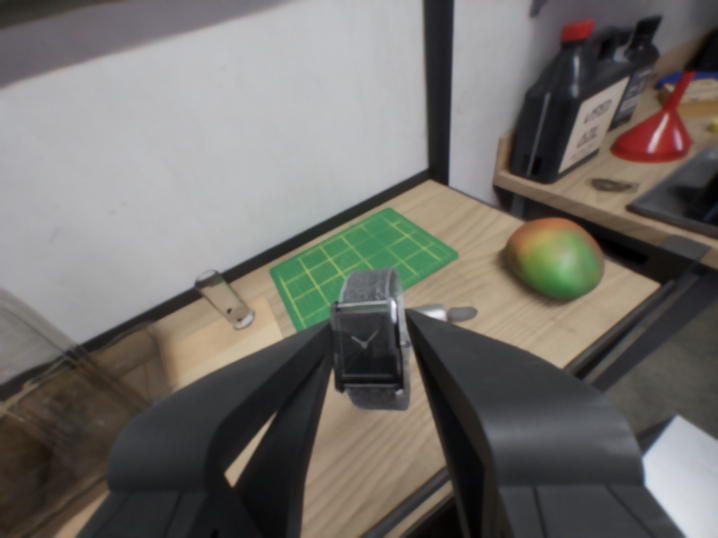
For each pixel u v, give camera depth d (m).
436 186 0.620
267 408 0.061
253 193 0.475
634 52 0.672
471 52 0.533
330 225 0.578
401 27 0.446
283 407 0.087
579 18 0.619
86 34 0.294
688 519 0.235
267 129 0.431
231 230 0.492
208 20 0.334
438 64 0.468
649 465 0.264
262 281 0.517
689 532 0.230
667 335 0.624
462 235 0.485
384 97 0.496
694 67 0.922
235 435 0.050
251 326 0.437
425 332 0.079
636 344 0.699
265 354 0.078
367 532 0.240
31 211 0.349
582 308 0.341
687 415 0.952
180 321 0.489
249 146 0.432
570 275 0.308
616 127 0.782
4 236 0.350
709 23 0.905
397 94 0.505
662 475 0.257
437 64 0.470
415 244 0.491
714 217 0.468
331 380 0.347
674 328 0.605
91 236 0.395
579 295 0.314
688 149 0.631
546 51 0.625
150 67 0.331
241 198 0.470
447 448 0.069
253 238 0.522
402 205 0.595
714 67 0.872
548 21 0.582
